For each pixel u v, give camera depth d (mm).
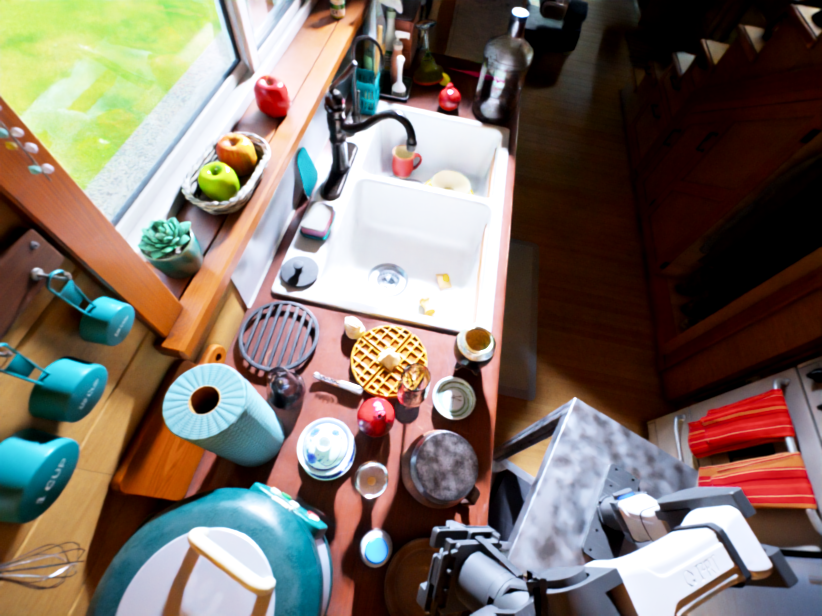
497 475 1537
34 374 431
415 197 1193
